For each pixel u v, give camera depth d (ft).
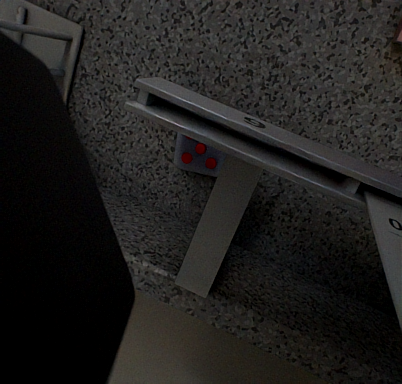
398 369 0.728
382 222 0.419
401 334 0.840
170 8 0.811
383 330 0.827
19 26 0.722
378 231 0.397
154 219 0.891
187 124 0.496
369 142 0.806
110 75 0.876
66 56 0.867
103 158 0.937
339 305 0.851
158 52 0.840
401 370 0.729
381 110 0.785
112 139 0.919
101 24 0.848
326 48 0.773
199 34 0.813
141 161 0.920
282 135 0.506
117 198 0.919
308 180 0.467
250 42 0.798
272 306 0.754
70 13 0.855
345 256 0.885
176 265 0.758
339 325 0.782
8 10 0.864
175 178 0.915
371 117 0.792
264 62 0.803
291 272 0.904
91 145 0.934
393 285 0.320
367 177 0.465
